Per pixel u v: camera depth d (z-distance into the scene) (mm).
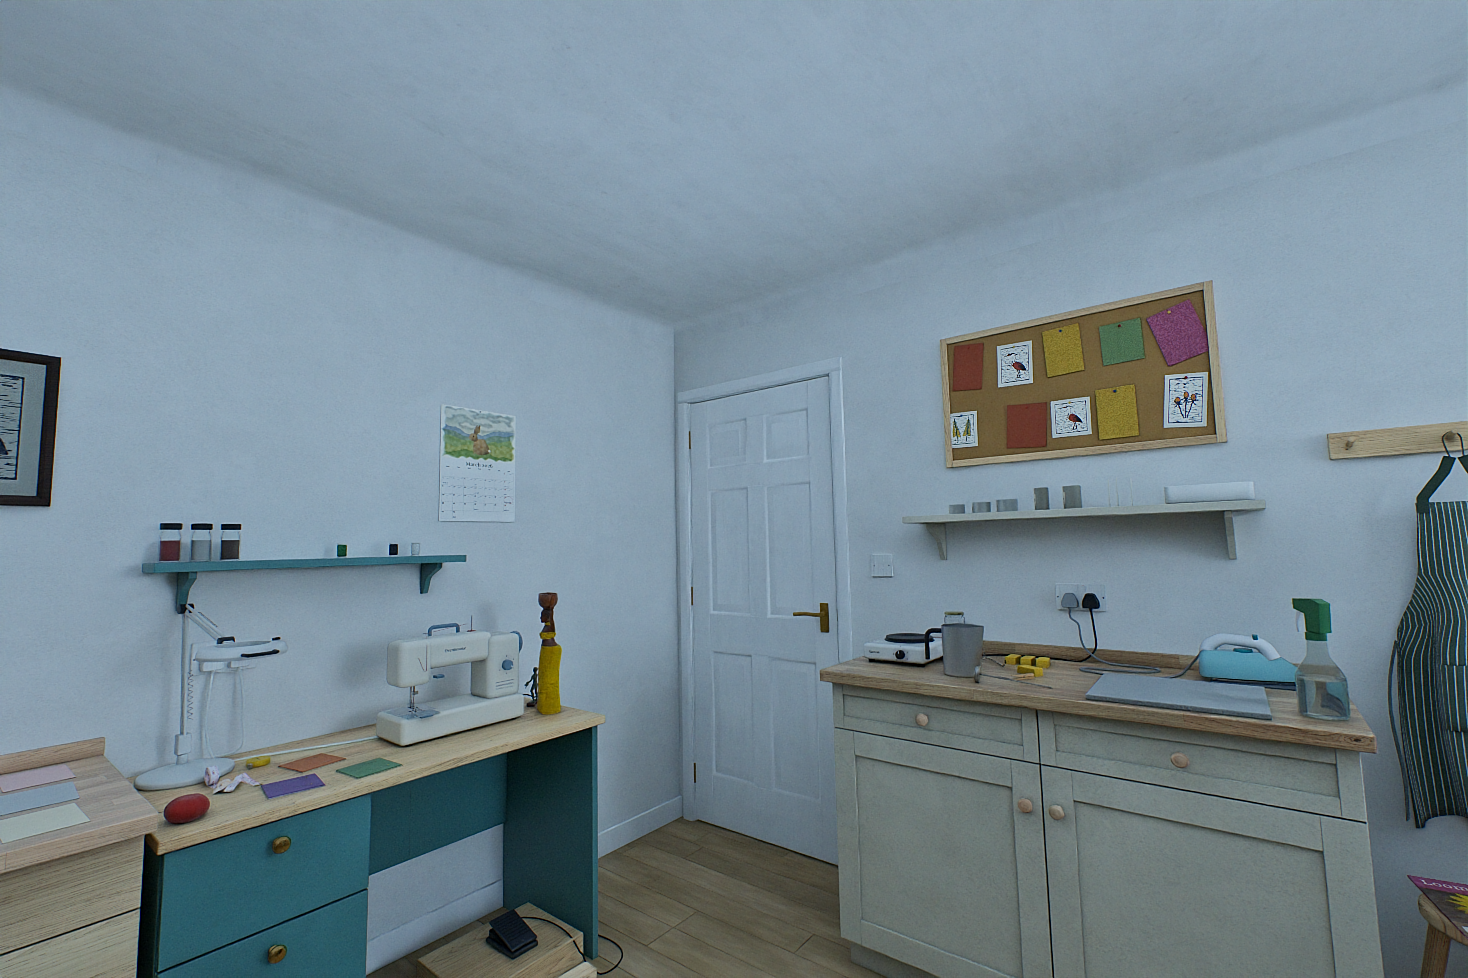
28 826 1138
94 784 1348
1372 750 1230
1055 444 2133
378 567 2091
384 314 2165
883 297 2568
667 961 2000
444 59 1446
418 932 2092
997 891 1678
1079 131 1752
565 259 2458
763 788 2796
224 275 1825
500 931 1947
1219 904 1396
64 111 1564
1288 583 1759
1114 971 1509
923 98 1608
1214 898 1402
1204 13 1365
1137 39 1432
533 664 2514
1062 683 1729
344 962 1463
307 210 1991
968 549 2303
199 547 1666
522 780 2296
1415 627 1592
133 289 1670
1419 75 1566
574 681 2660
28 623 1484
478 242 2307
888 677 1855
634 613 2946
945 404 2367
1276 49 1471
